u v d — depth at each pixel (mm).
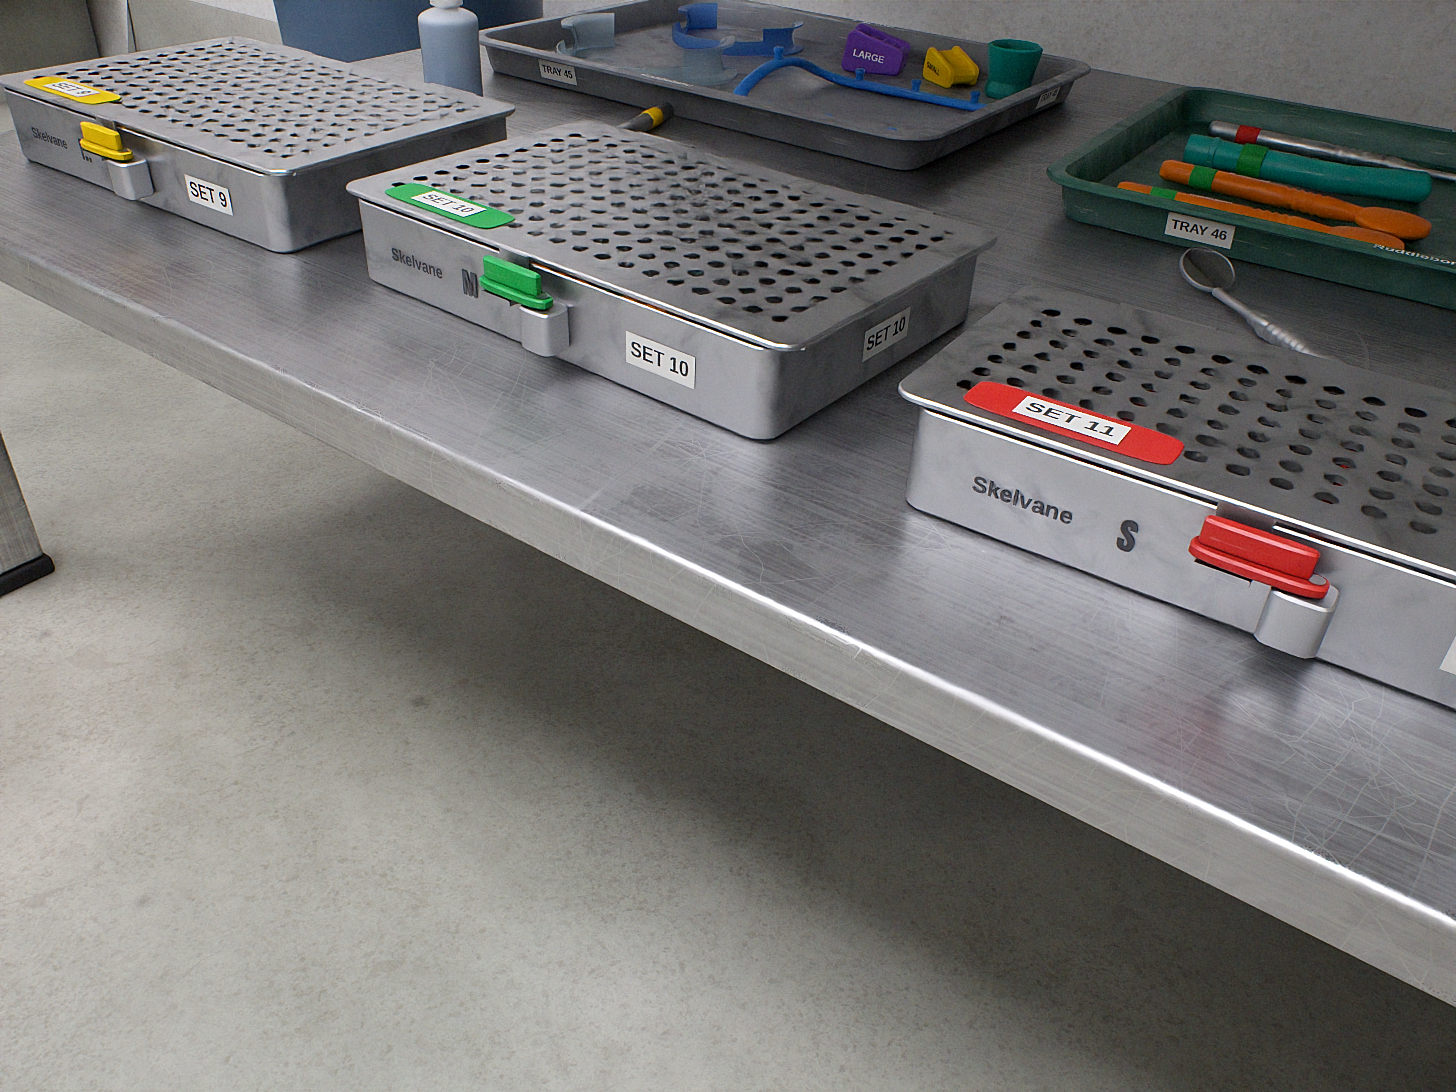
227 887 547
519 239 420
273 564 755
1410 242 557
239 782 600
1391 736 279
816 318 374
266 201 483
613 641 705
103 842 565
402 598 731
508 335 435
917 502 348
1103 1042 500
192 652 681
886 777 622
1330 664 300
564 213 445
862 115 704
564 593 742
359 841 572
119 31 1649
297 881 551
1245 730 278
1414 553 277
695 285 392
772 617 313
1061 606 316
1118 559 319
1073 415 325
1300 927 256
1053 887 567
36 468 837
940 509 345
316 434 410
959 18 940
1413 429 333
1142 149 659
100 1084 466
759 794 608
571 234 427
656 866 567
